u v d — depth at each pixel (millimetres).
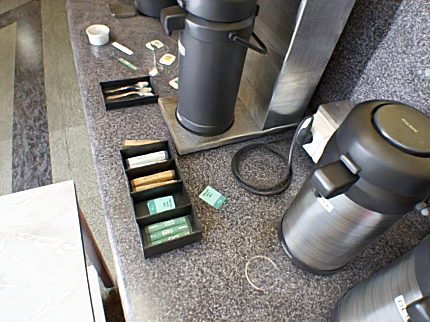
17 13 2875
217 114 762
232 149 838
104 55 1052
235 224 690
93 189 1728
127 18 1236
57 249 698
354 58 781
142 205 689
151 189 669
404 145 382
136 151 753
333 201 472
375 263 668
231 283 605
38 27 2752
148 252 597
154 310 558
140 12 1281
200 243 651
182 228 646
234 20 579
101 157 768
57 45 2595
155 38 1161
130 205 690
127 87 937
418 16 603
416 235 723
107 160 764
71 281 657
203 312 565
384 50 694
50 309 616
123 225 657
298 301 598
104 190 710
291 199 753
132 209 684
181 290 586
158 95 905
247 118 876
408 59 645
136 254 620
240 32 604
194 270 613
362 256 676
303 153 860
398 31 650
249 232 681
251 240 669
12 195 771
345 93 836
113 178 732
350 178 418
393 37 665
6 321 593
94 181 1763
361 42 749
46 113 2066
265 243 669
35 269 663
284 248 650
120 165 759
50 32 2717
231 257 639
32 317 602
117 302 1368
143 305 561
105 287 1374
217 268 621
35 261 674
